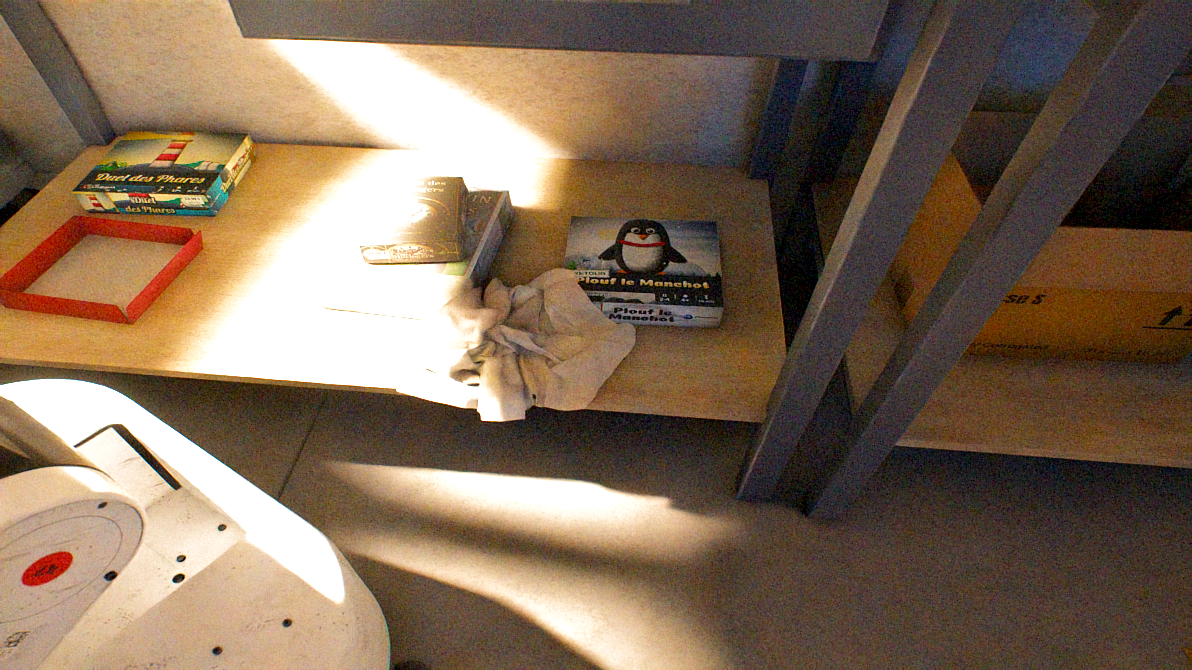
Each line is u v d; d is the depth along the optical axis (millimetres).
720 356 965
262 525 631
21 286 1061
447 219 1018
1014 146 957
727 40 485
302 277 1086
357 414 1163
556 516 1030
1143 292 844
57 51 1218
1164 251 778
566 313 985
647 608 935
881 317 1014
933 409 899
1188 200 947
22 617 491
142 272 1094
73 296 1058
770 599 942
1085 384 924
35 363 981
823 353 752
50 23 1225
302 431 1140
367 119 1315
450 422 1150
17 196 1419
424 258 1002
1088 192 987
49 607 504
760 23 473
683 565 976
